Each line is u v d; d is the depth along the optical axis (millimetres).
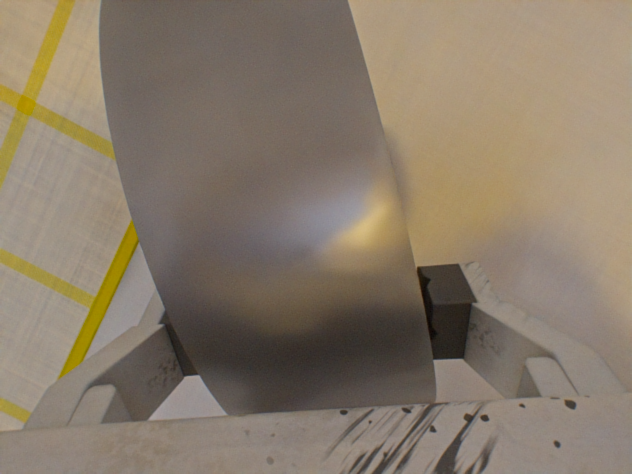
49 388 83
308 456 59
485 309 92
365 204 73
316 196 73
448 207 216
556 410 62
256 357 84
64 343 235
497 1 202
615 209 211
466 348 101
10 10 213
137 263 230
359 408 66
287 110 73
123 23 82
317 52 73
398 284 77
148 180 75
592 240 214
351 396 95
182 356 103
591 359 78
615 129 207
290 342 83
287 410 97
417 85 209
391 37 207
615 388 73
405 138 213
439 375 228
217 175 74
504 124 209
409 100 210
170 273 77
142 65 77
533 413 62
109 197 222
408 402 105
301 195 73
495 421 61
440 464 56
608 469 54
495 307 92
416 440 59
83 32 212
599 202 211
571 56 203
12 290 233
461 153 212
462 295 97
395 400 101
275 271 76
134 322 235
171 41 78
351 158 72
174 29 79
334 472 57
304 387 90
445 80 208
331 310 79
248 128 73
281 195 73
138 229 76
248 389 89
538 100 207
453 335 100
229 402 92
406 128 212
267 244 75
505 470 55
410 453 58
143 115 76
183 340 82
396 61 208
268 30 75
